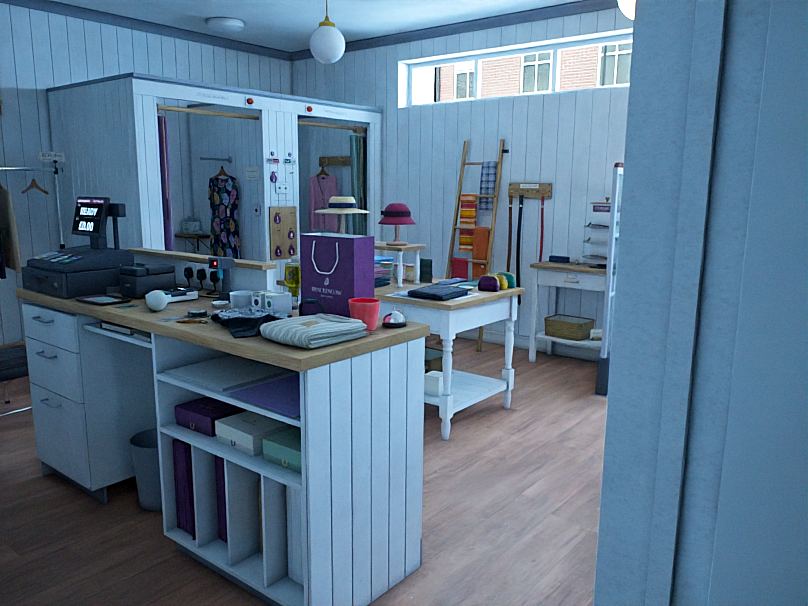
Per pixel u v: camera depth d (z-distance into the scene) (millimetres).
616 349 895
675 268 820
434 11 5329
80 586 2301
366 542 2159
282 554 2175
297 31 6057
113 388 2862
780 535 750
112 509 2848
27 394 4395
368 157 6379
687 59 789
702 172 785
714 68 762
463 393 3880
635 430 894
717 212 792
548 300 5567
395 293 3810
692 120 784
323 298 2342
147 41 5813
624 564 931
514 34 5427
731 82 763
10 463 3308
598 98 5063
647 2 809
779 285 716
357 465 2075
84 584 2312
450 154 5983
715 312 809
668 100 809
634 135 841
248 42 6539
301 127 7083
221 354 2581
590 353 5378
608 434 919
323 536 1989
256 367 2420
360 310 2147
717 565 800
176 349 2420
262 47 6710
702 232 794
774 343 727
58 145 5220
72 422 2827
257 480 2301
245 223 5894
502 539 2632
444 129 5987
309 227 7219
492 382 4105
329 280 2311
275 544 2144
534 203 5524
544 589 2306
